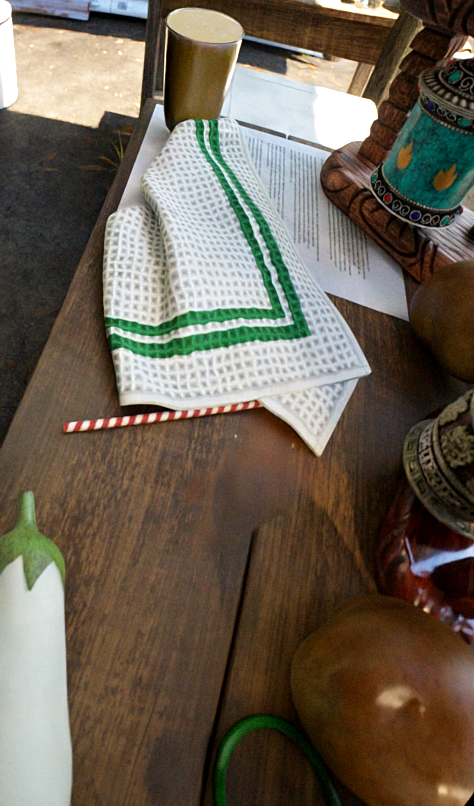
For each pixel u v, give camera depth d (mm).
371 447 283
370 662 168
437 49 318
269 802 191
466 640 200
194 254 358
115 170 1884
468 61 277
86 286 396
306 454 289
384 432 287
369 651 171
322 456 286
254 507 276
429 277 307
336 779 192
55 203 1807
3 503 302
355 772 162
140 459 307
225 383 319
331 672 177
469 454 198
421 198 319
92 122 2100
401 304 343
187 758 206
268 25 1202
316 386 304
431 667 161
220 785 192
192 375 327
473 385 295
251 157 470
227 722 212
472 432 198
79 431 324
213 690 222
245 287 350
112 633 248
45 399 342
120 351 341
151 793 200
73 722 224
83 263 411
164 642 241
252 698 217
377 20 1022
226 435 307
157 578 262
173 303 345
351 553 248
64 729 186
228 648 233
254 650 230
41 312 1517
